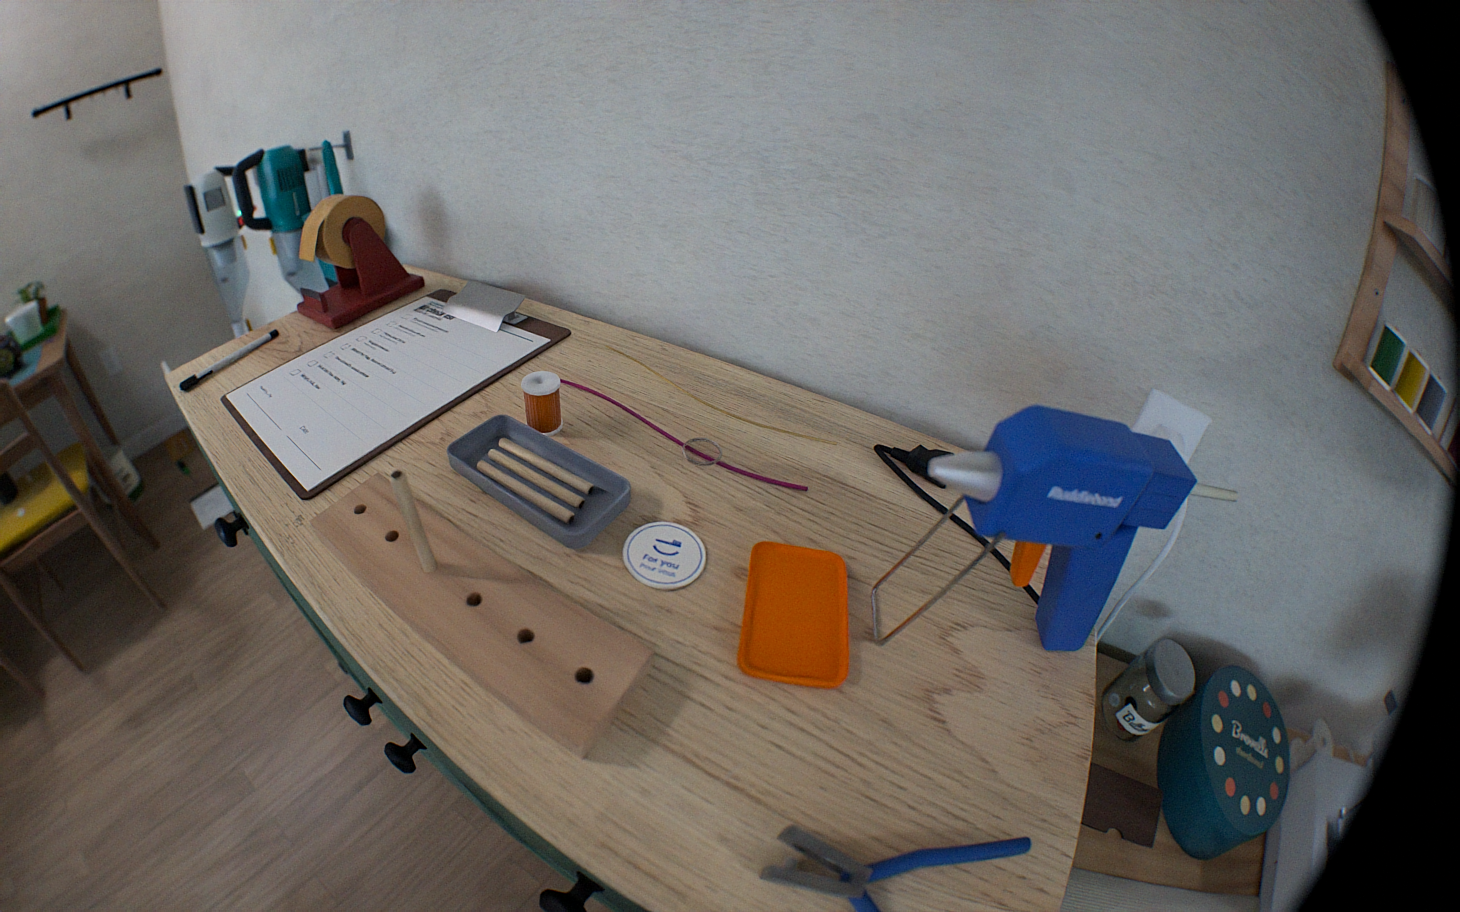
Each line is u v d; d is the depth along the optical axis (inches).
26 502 34.77
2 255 41.82
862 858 5.58
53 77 38.64
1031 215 10.37
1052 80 8.18
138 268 61.75
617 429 15.80
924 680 8.20
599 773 7.57
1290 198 3.64
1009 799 5.56
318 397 17.59
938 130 11.14
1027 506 6.22
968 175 11.17
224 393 18.44
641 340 20.54
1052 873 3.93
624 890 5.79
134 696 35.77
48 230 47.18
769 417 15.99
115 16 42.02
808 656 9.01
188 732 34.15
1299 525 4.98
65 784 24.84
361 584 11.08
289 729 36.58
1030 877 4.09
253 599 48.46
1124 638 11.73
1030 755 6.12
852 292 15.31
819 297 16.18
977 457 6.86
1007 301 11.92
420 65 22.43
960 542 11.02
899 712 7.75
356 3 22.91
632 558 11.53
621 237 20.32
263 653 42.97
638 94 16.65
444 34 20.49
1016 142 9.76
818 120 13.33
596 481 13.64
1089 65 7.20
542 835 6.77
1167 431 8.86
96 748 29.53
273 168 30.60
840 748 7.41
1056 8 7.02
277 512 12.98
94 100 45.71
